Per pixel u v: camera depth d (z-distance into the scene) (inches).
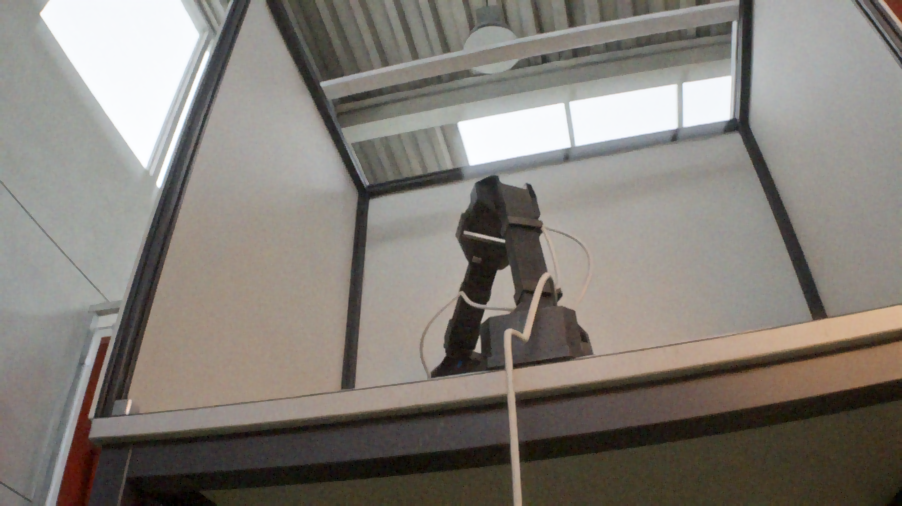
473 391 21.41
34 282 102.66
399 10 231.42
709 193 53.64
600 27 50.57
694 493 27.90
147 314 28.03
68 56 117.33
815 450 25.11
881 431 24.17
